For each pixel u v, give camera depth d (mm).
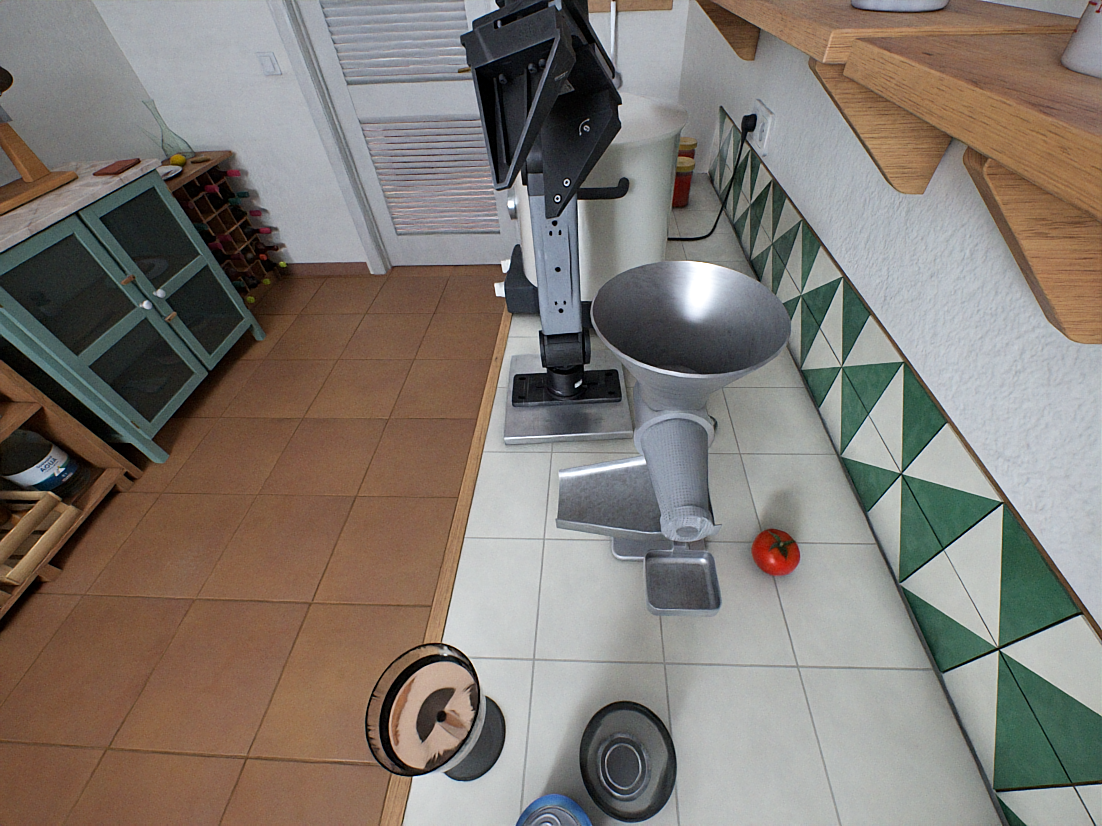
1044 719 372
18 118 1661
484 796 432
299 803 1094
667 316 483
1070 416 361
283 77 2093
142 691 1274
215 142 2310
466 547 611
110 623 1406
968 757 438
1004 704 410
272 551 1560
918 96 245
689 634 526
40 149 1731
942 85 228
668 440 442
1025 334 400
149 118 2166
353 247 2723
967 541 453
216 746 1178
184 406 2075
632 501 488
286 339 2405
